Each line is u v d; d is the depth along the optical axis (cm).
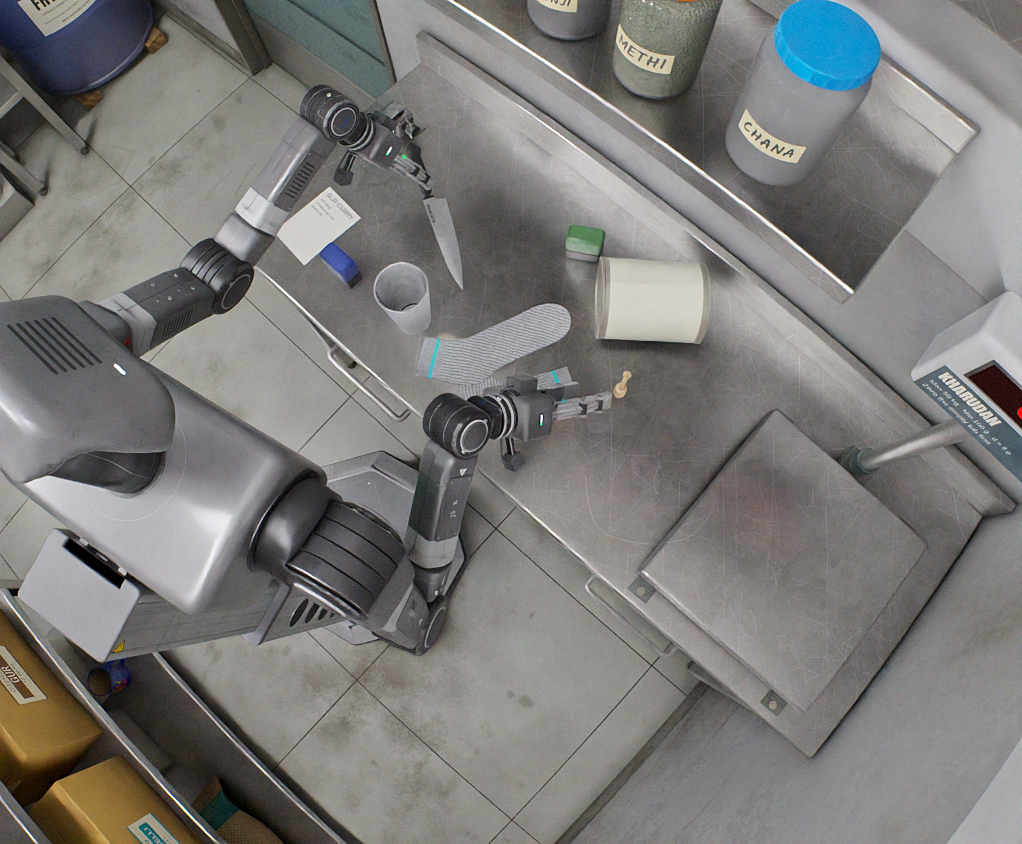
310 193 128.2
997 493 107.5
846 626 104.8
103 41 214.2
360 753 185.7
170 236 219.6
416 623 91.0
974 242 75.3
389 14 132.2
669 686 189.5
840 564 106.9
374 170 129.2
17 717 114.5
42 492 63.1
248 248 99.5
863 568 106.7
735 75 68.1
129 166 226.0
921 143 66.5
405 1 123.7
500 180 128.4
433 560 95.0
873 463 105.7
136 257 218.2
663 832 132.4
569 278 124.1
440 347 121.0
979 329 62.9
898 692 100.7
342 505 68.6
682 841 122.6
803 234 64.0
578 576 196.2
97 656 63.1
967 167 67.9
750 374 120.3
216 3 195.8
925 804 75.4
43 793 125.0
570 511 115.4
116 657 65.4
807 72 50.0
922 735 86.9
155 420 49.1
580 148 120.9
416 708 188.5
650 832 137.5
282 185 98.0
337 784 183.8
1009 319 61.8
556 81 69.8
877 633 110.6
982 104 60.3
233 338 211.6
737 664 109.9
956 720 82.7
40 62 208.5
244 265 100.1
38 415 40.6
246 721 187.4
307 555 66.0
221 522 62.5
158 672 176.8
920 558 113.2
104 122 230.5
